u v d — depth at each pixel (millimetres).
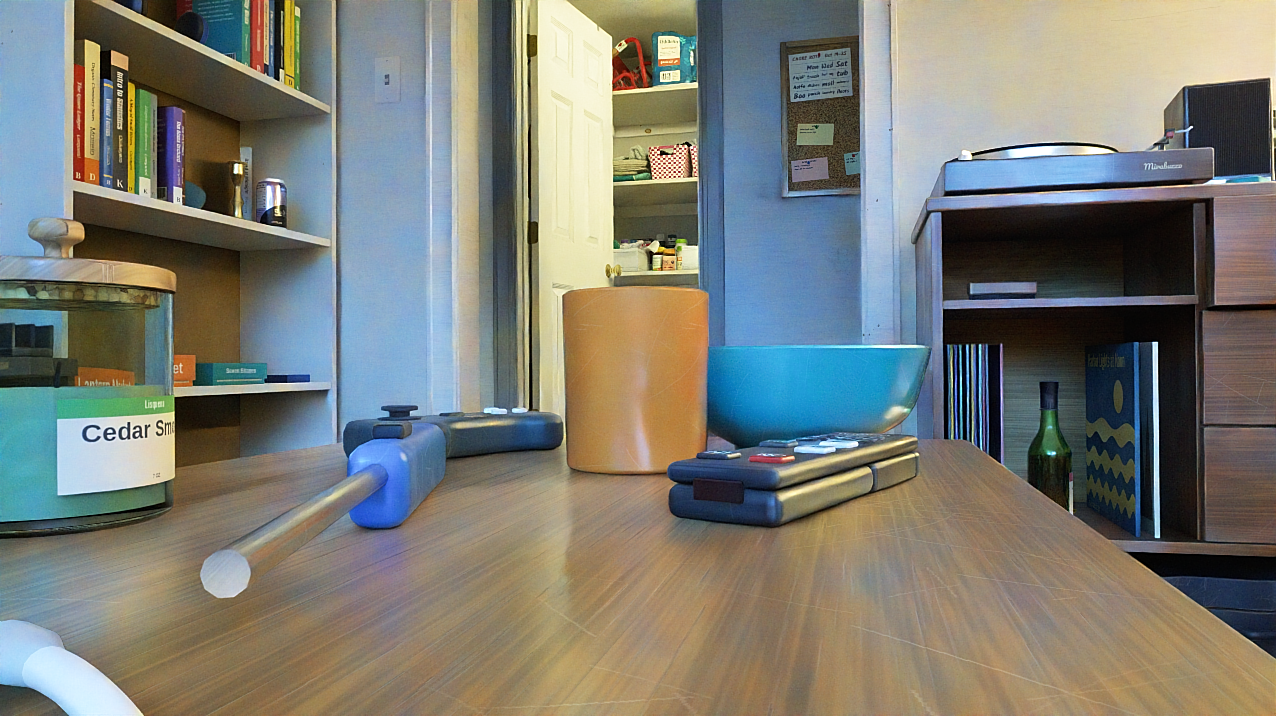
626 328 450
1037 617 193
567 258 3728
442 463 398
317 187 2173
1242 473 1347
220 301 2156
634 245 4662
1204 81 1755
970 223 1578
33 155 1442
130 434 311
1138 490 1411
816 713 141
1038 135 1829
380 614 200
